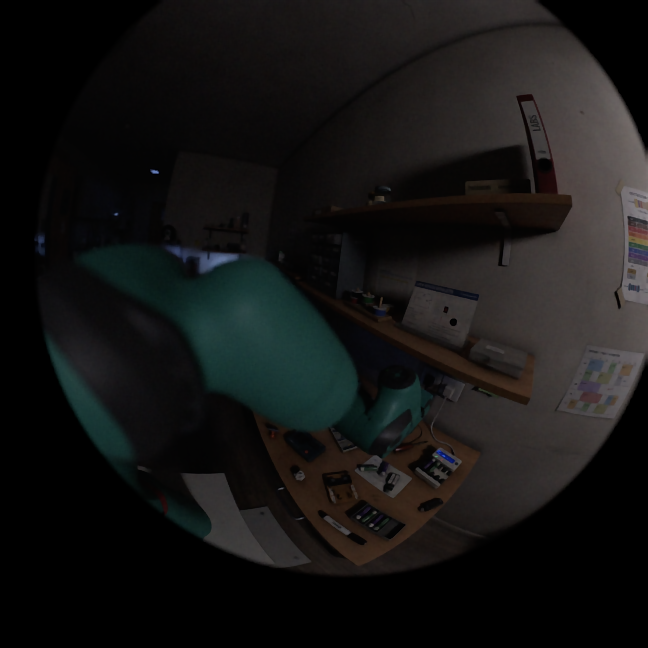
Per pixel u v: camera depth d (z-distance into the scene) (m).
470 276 0.512
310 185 1.559
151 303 0.054
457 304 0.457
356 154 1.042
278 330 0.103
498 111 0.392
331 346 0.139
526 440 0.211
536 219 0.283
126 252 0.061
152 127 1.003
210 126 1.355
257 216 2.582
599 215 0.171
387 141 0.836
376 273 0.854
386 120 0.844
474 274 0.502
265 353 0.094
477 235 0.500
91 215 0.996
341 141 1.200
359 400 0.293
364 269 0.865
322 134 1.484
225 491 0.154
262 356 0.093
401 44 0.566
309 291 0.883
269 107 1.216
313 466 0.321
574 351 0.204
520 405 0.289
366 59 0.723
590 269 0.203
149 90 0.510
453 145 0.557
